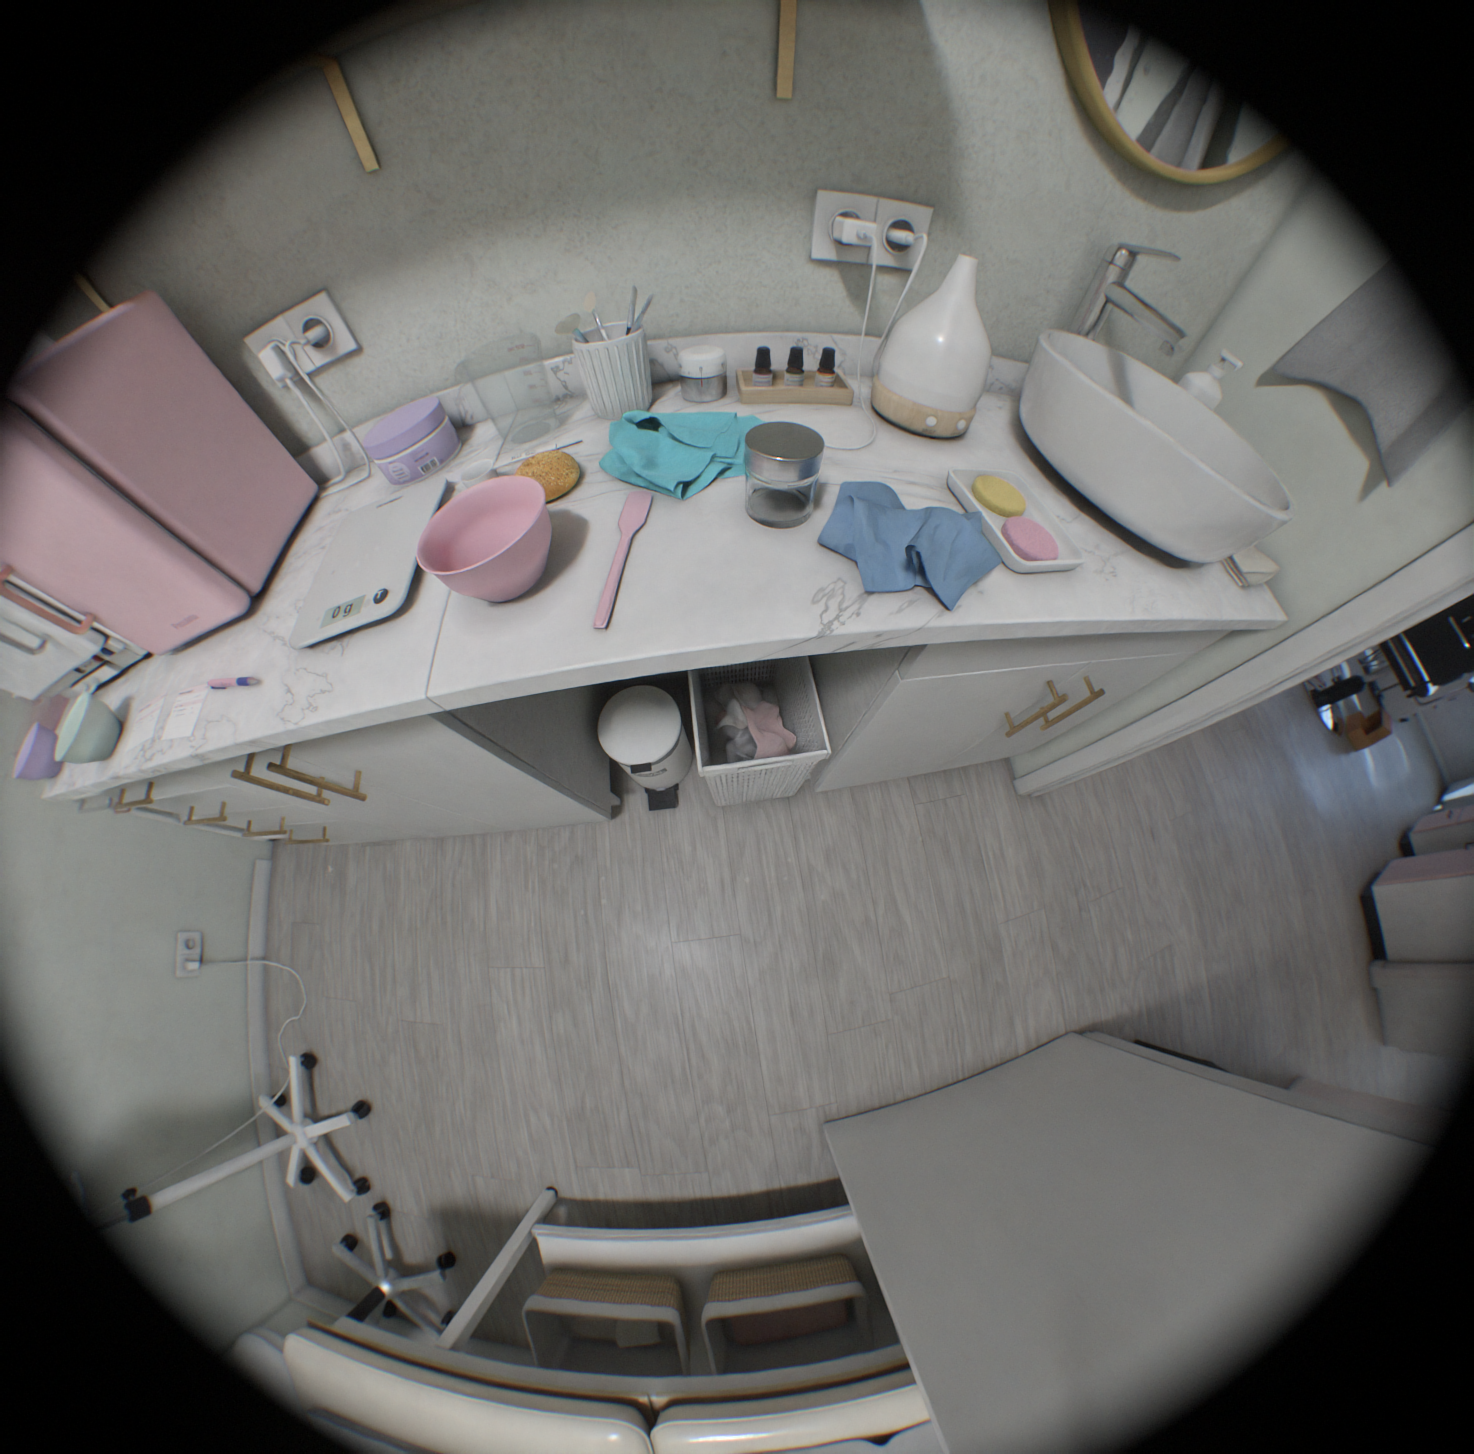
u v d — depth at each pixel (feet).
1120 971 3.025
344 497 1.301
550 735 2.325
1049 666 1.609
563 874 3.512
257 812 1.898
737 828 3.687
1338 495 0.724
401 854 3.514
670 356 1.375
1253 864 3.301
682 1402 0.673
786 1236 1.871
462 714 1.427
